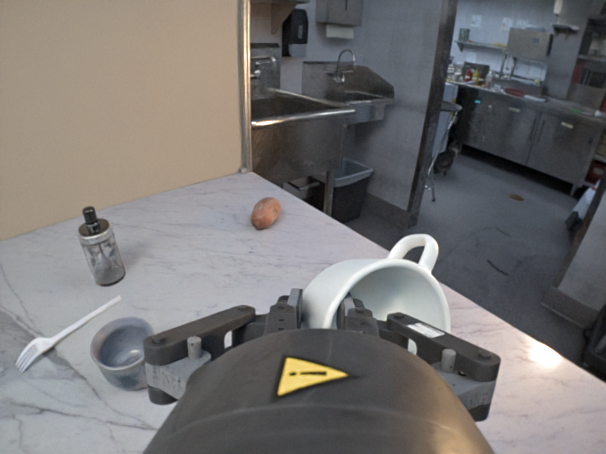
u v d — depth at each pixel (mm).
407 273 210
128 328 432
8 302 520
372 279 246
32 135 655
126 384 375
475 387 100
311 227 808
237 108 988
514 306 1645
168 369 107
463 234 2287
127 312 537
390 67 2004
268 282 627
